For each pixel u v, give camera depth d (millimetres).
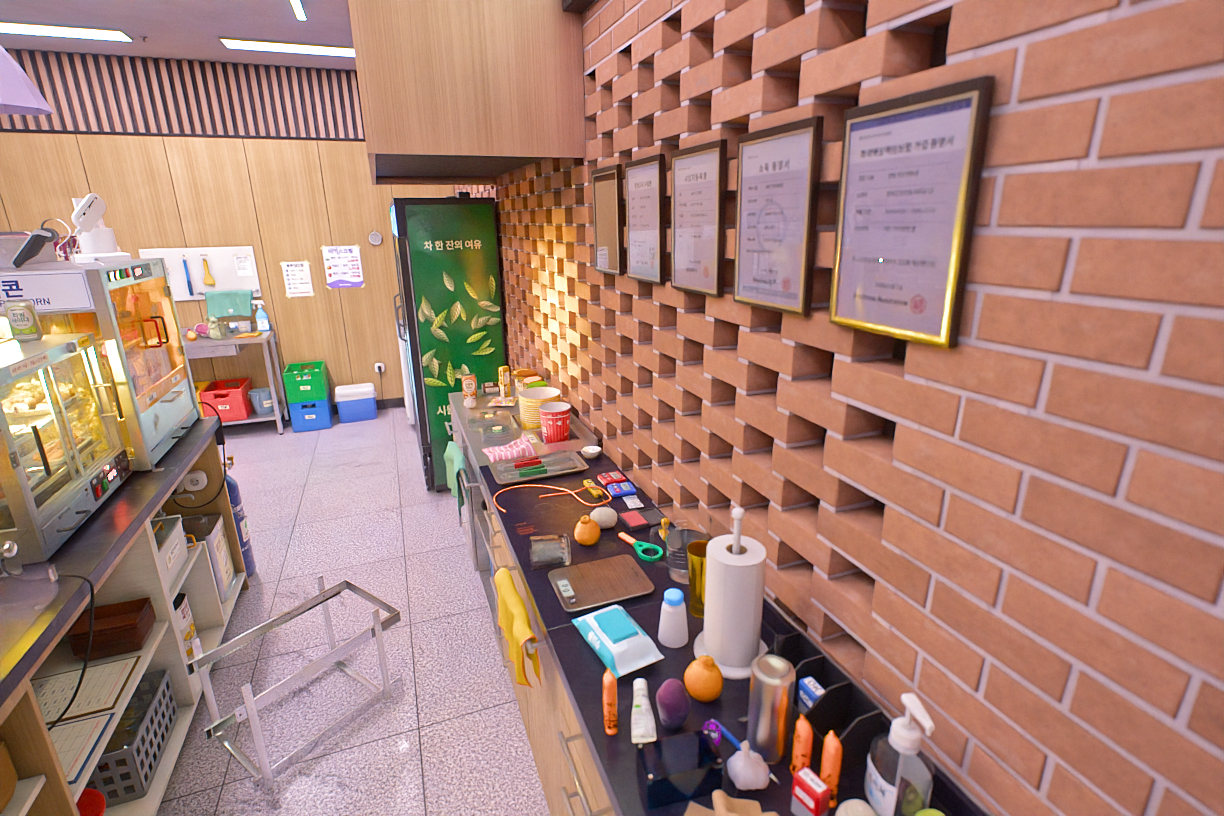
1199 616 569
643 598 1364
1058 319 658
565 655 1190
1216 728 567
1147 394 588
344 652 2057
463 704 2224
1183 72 536
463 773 1946
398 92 1784
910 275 820
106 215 4604
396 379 5709
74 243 2775
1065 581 685
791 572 1232
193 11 4525
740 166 1154
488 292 3689
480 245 3596
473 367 3784
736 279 1219
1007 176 692
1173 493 577
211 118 6056
